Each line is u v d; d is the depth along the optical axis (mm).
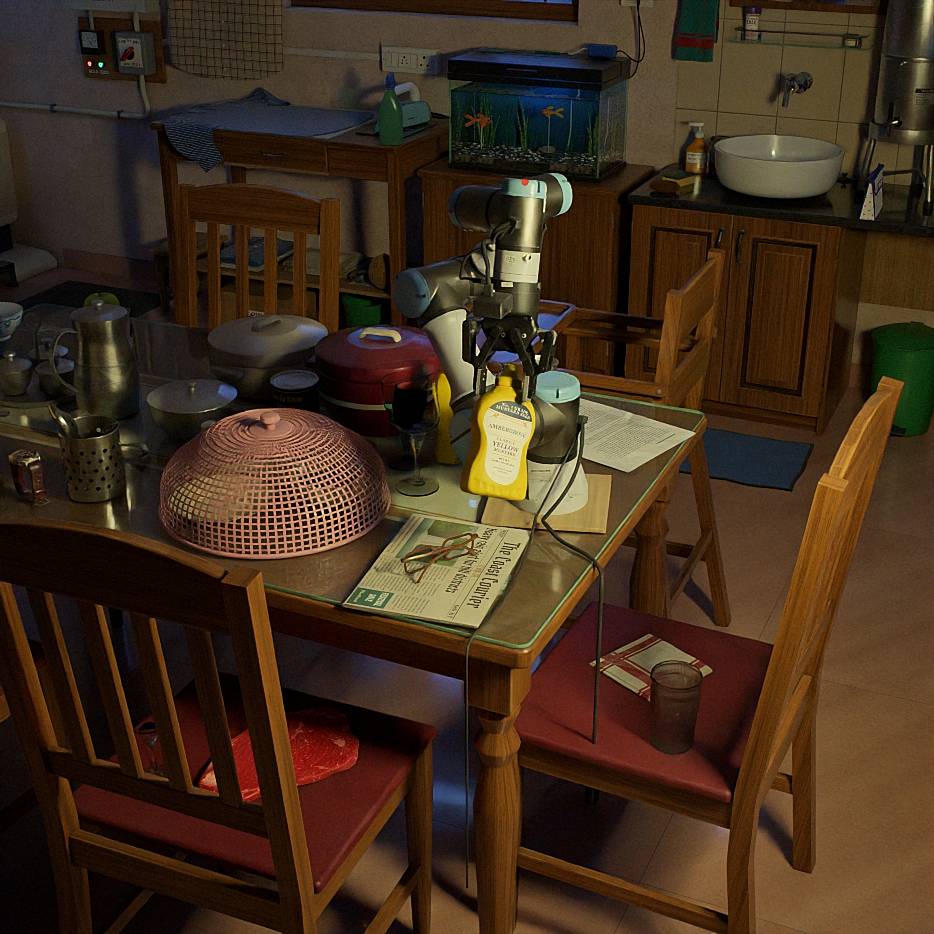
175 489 2093
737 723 2187
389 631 1911
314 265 5015
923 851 2567
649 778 2083
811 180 4069
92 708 2990
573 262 4544
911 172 4245
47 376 2590
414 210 5165
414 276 2065
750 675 2311
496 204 1869
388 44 4942
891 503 3893
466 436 2048
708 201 4159
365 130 4716
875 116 4097
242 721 2194
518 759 2208
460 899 2456
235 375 2554
